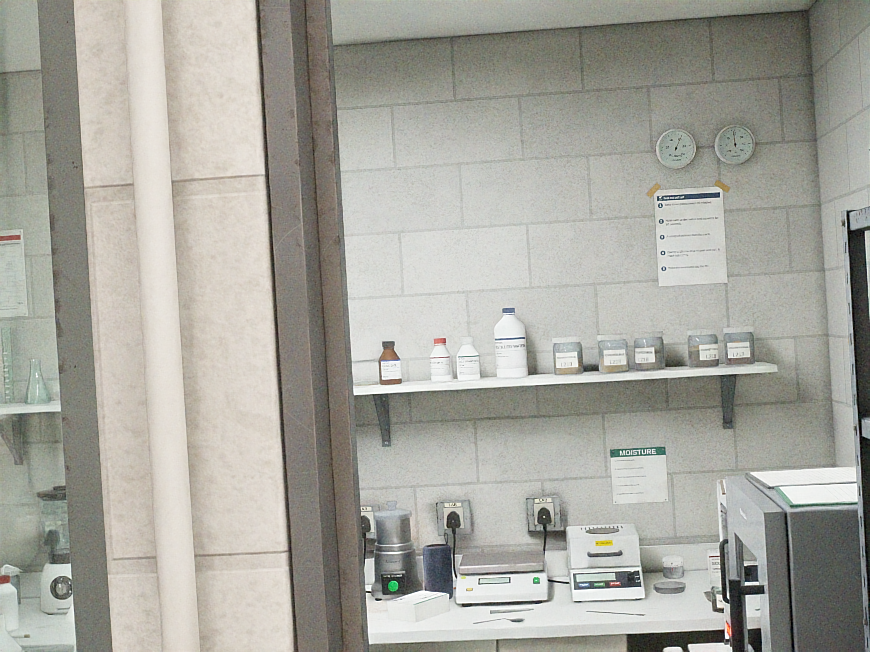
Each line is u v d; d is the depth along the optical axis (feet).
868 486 7.085
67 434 2.450
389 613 11.900
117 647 2.310
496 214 13.460
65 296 2.448
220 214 2.289
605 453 13.388
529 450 13.452
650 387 13.346
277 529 2.285
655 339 12.863
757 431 13.261
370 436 13.585
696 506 13.317
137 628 2.307
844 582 7.350
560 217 13.407
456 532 13.372
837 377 12.869
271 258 2.298
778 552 7.389
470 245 13.485
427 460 13.538
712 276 13.279
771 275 13.237
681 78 13.296
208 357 2.293
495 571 12.485
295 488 2.282
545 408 13.435
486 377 13.427
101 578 2.447
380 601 12.698
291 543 2.284
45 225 13.852
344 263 2.462
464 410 13.503
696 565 13.257
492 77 13.453
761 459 13.260
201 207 2.292
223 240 2.289
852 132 11.650
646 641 13.200
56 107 2.447
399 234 13.544
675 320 13.320
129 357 2.304
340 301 2.419
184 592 2.207
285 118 2.278
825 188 12.901
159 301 2.202
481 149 13.468
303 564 2.282
